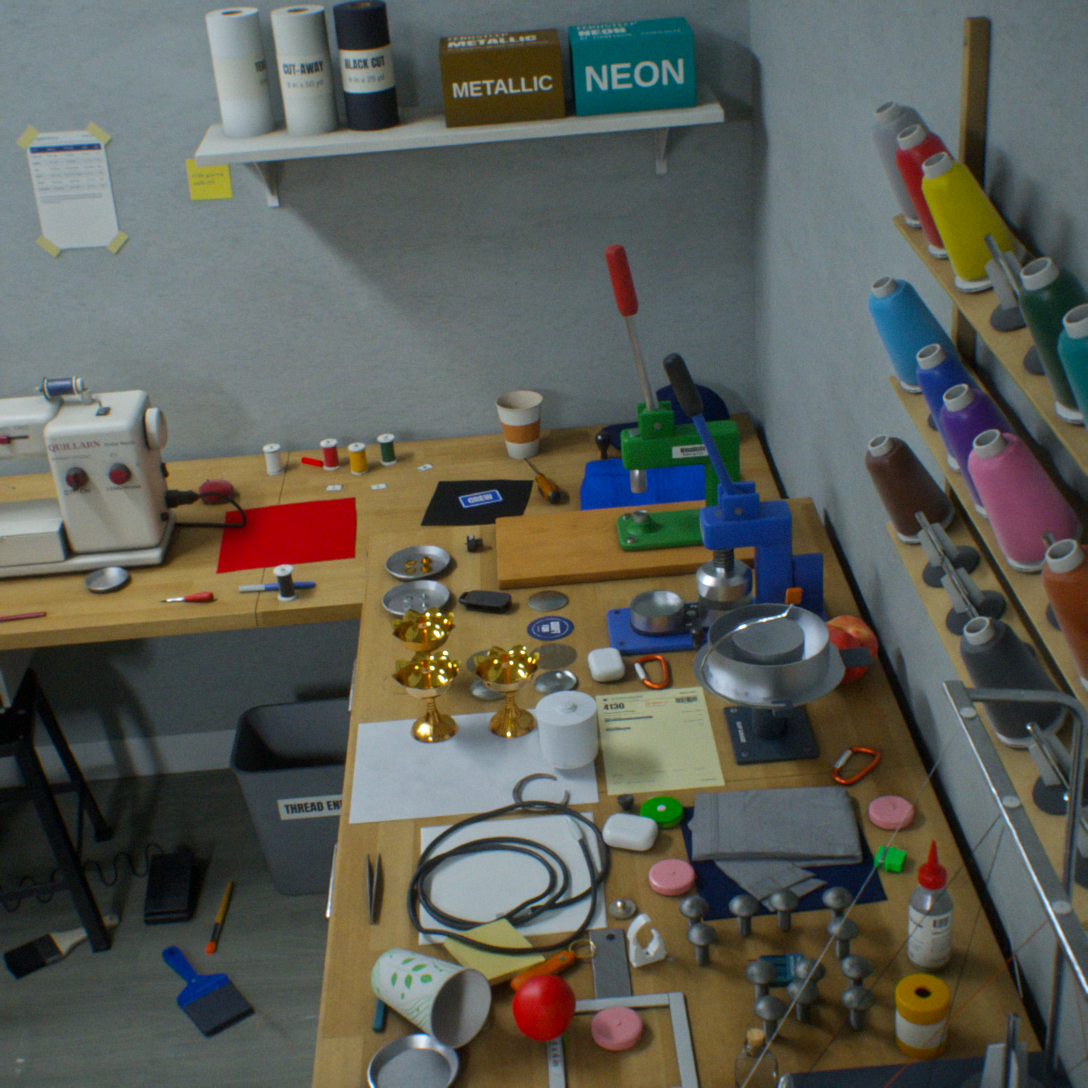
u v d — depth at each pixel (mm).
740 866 1856
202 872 3357
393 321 3219
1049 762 1331
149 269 3149
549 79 2841
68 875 3102
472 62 2822
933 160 1395
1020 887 1697
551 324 3236
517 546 2533
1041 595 1306
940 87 1738
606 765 2050
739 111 3062
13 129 3016
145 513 2877
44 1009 3041
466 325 3229
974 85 1568
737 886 1833
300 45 2821
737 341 3270
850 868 1845
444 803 2006
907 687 2153
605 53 2825
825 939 1750
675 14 2976
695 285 3213
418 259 3164
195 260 3145
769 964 1659
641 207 3137
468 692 2218
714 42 3002
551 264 3180
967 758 1870
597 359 3274
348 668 3576
